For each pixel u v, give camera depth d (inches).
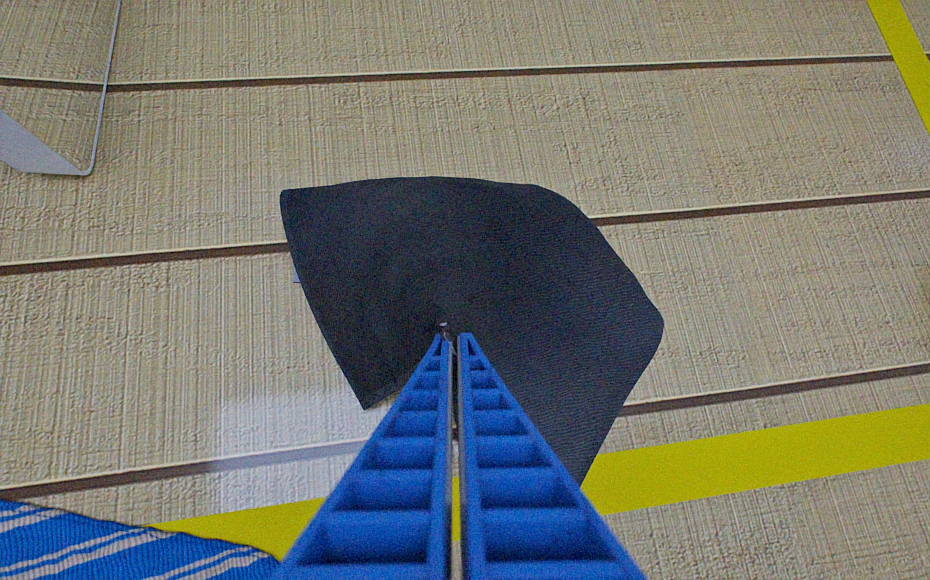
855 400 10.32
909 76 13.25
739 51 12.91
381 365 7.95
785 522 9.43
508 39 12.24
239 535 8.42
